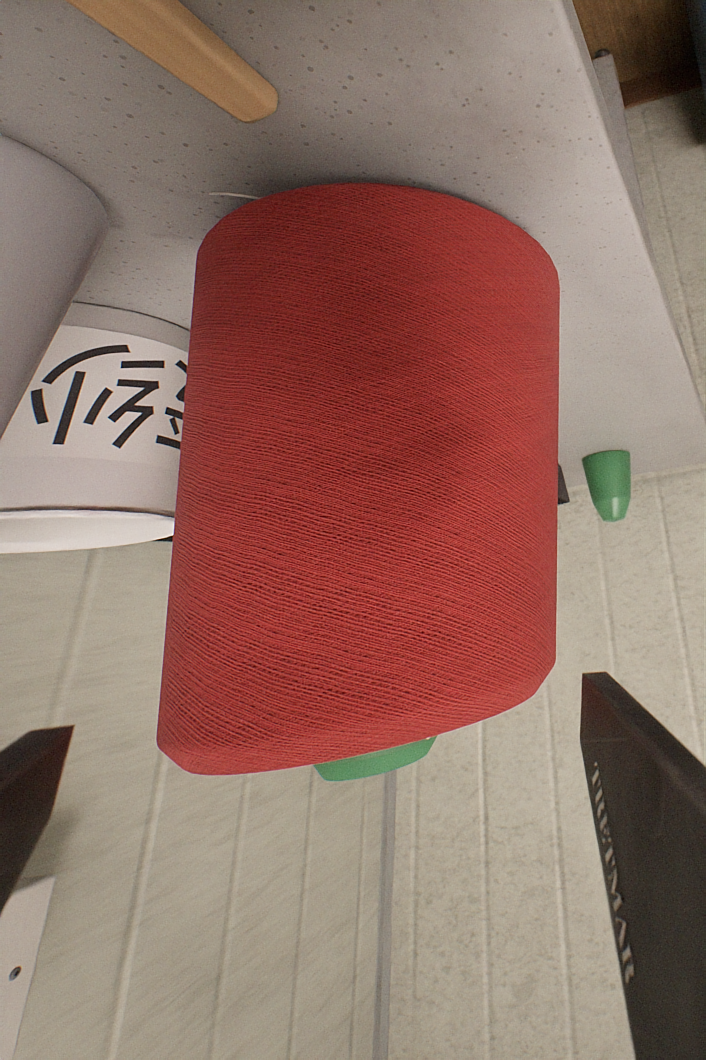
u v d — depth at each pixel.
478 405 0.157
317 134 0.163
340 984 0.589
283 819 0.567
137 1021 0.416
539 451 0.174
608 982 0.593
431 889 0.664
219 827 0.504
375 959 0.639
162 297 0.227
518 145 0.177
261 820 0.544
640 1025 0.063
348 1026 0.587
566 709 0.706
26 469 0.192
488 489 0.151
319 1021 0.557
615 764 0.078
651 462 0.696
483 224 0.179
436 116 0.163
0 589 0.395
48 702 0.407
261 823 0.544
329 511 0.131
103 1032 0.396
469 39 0.142
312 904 0.577
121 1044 0.405
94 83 0.139
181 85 0.143
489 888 0.651
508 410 0.165
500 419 0.161
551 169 0.190
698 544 0.746
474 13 0.136
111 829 0.427
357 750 0.120
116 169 0.164
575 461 0.628
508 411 0.165
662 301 0.294
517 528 0.155
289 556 0.127
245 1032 0.488
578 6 0.965
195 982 0.459
